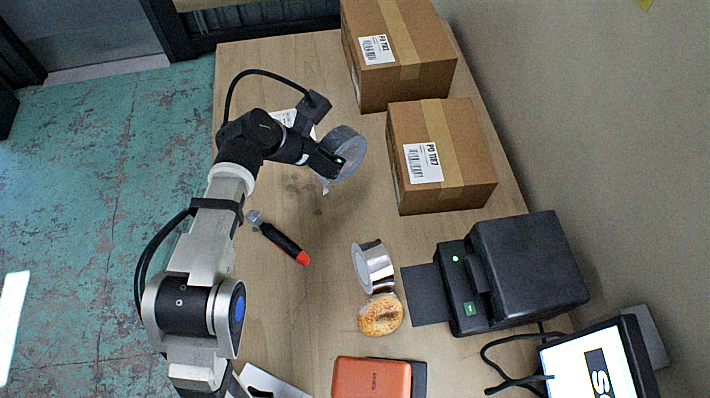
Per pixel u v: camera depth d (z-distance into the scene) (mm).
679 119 493
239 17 2289
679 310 529
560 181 799
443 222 897
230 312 380
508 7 895
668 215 534
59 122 2170
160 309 376
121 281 1717
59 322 1620
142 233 1833
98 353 1563
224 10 2226
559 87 754
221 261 399
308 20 2354
